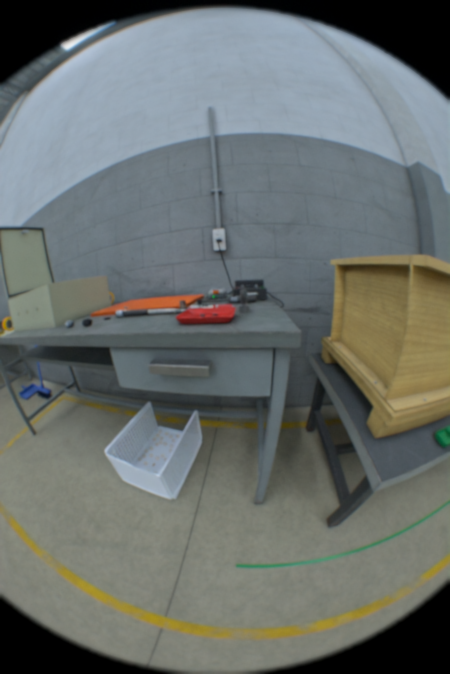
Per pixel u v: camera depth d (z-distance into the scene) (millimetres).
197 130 737
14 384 1572
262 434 900
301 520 527
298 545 416
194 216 968
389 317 429
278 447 963
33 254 808
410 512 311
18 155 728
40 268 873
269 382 426
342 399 574
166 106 646
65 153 810
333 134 591
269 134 693
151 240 1050
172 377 462
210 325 441
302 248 939
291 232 919
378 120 379
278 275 1016
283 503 630
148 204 969
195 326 441
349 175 700
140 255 1092
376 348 506
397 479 243
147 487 710
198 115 679
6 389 1435
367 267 521
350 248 877
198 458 937
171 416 1286
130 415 1285
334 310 766
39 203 1010
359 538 342
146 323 507
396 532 267
